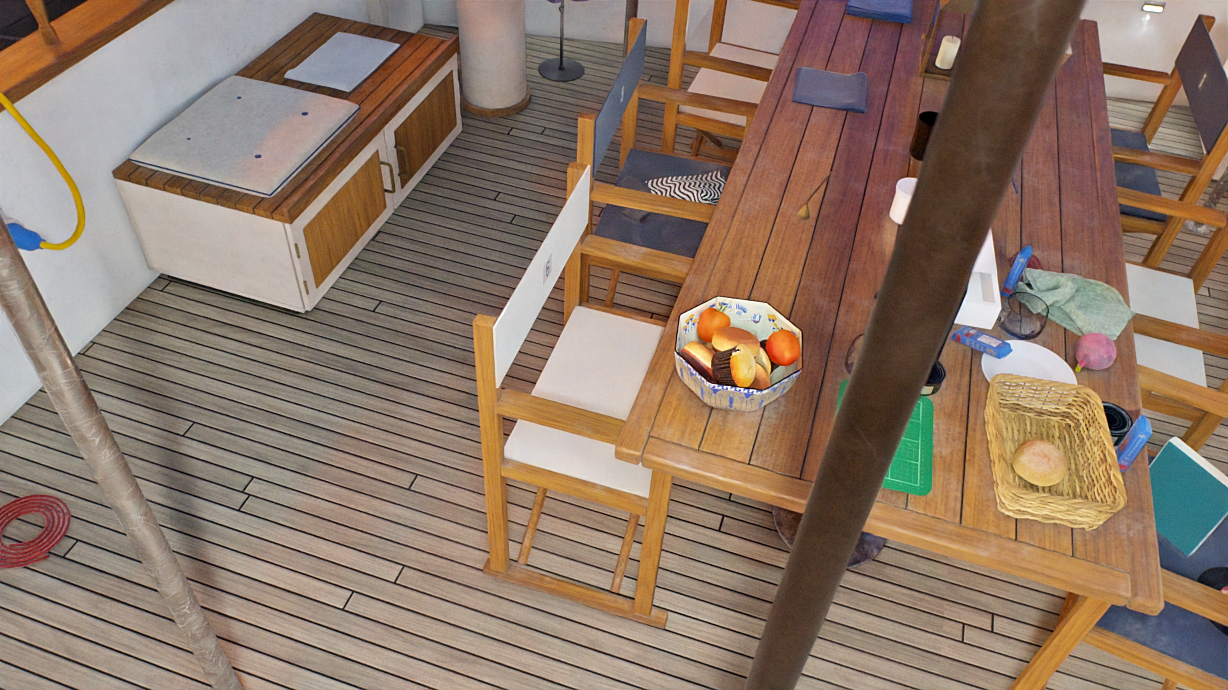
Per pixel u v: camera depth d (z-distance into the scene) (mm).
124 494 1408
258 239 2653
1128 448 1614
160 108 2785
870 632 2222
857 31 2827
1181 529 1864
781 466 1623
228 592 2204
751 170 2269
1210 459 2667
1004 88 454
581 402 2080
